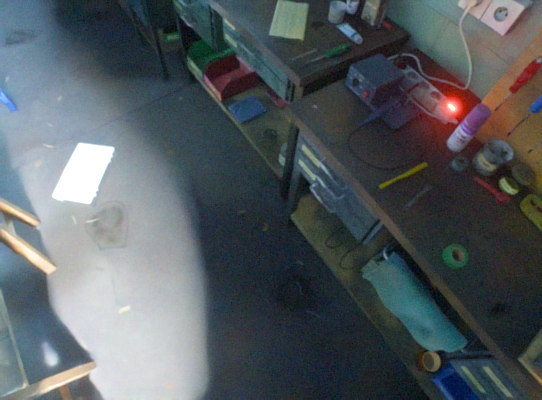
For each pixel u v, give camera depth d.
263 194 1.754
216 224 1.659
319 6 1.150
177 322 1.421
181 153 1.854
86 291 1.455
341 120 0.913
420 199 0.804
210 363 1.347
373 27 1.097
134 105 2.016
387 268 0.803
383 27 1.111
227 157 1.855
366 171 0.835
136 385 1.282
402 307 0.809
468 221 0.781
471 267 0.723
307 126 0.895
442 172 0.849
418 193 0.812
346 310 1.486
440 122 0.938
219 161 1.840
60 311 1.402
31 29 2.384
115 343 1.357
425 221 0.775
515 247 0.753
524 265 0.730
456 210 0.795
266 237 1.640
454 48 0.996
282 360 1.369
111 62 2.211
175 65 2.211
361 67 0.906
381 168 0.836
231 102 1.845
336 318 1.467
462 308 0.686
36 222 1.569
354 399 1.301
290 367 1.356
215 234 1.633
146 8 1.667
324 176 1.024
